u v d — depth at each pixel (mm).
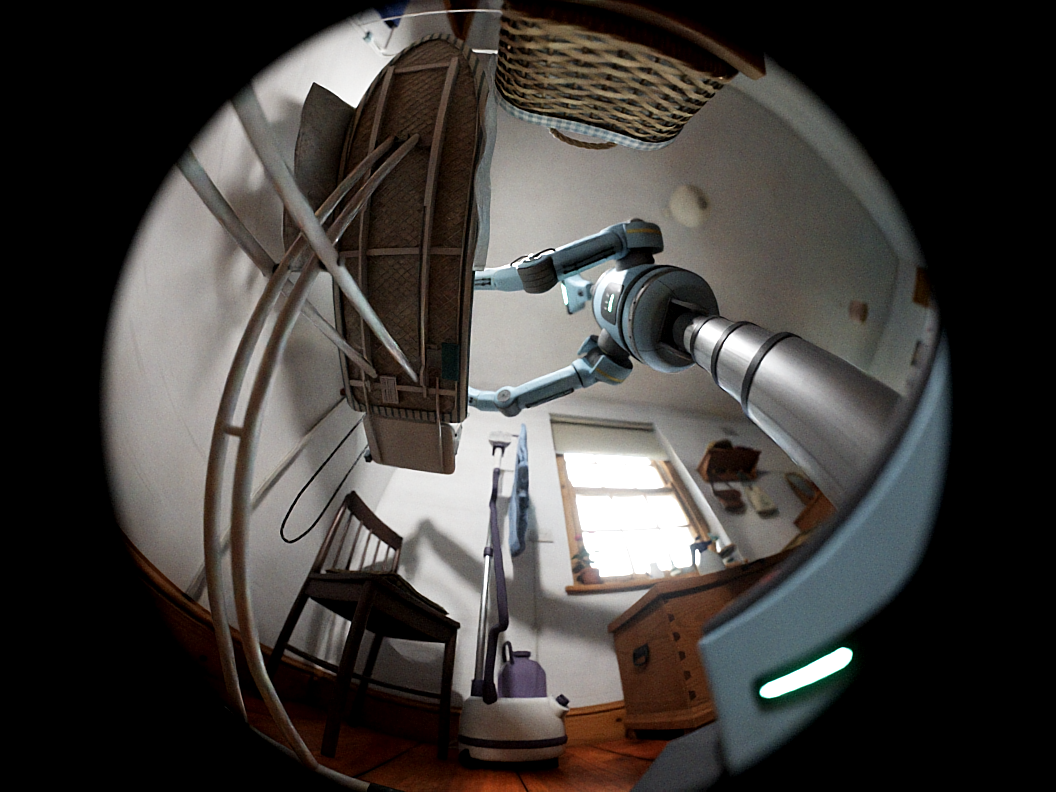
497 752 276
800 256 1798
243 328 402
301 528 653
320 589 503
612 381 937
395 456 808
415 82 291
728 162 1442
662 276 596
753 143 1250
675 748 85
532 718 367
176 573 161
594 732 468
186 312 228
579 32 82
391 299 569
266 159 92
